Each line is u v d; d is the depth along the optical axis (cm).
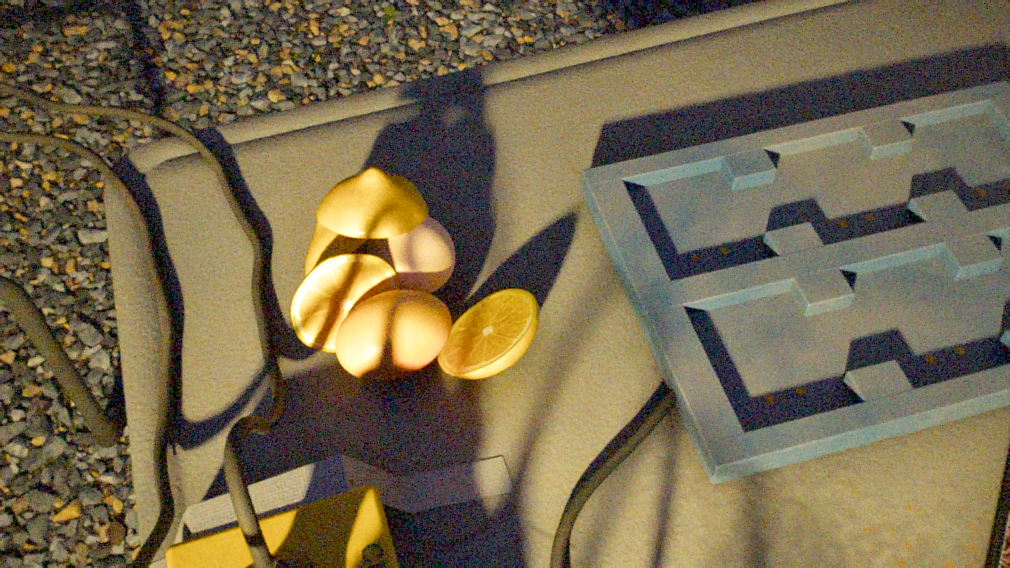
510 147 60.5
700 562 44.0
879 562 43.8
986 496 45.6
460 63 181.5
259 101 174.7
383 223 49.4
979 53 65.1
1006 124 58.0
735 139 57.4
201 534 41.7
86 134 171.7
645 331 50.6
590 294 53.4
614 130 61.2
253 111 174.7
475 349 48.6
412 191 51.2
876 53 65.2
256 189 58.7
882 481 46.2
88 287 150.8
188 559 40.8
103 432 130.1
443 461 47.3
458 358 48.8
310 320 49.2
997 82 60.0
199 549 41.0
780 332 50.1
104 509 127.5
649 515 45.4
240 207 57.1
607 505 45.8
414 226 50.4
